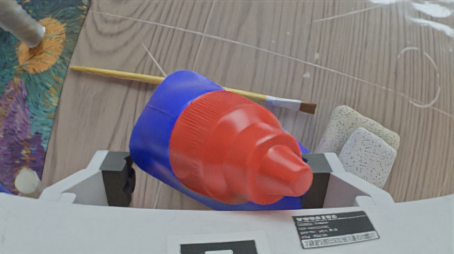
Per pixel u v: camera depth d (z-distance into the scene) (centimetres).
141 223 8.2
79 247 7.2
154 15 30.9
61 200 9.9
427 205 8.7
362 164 25.5
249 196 8.6
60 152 29.1
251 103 9.7
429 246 7.1
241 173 8.4
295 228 8.1
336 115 28.4
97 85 30.0
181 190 13.3
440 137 30.5
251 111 9.4
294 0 31.5
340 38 31.2
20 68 29.6
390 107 30.6
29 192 15.8
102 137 29.4
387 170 25.6
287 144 8.8
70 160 29.1
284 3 31.5
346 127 28.1
